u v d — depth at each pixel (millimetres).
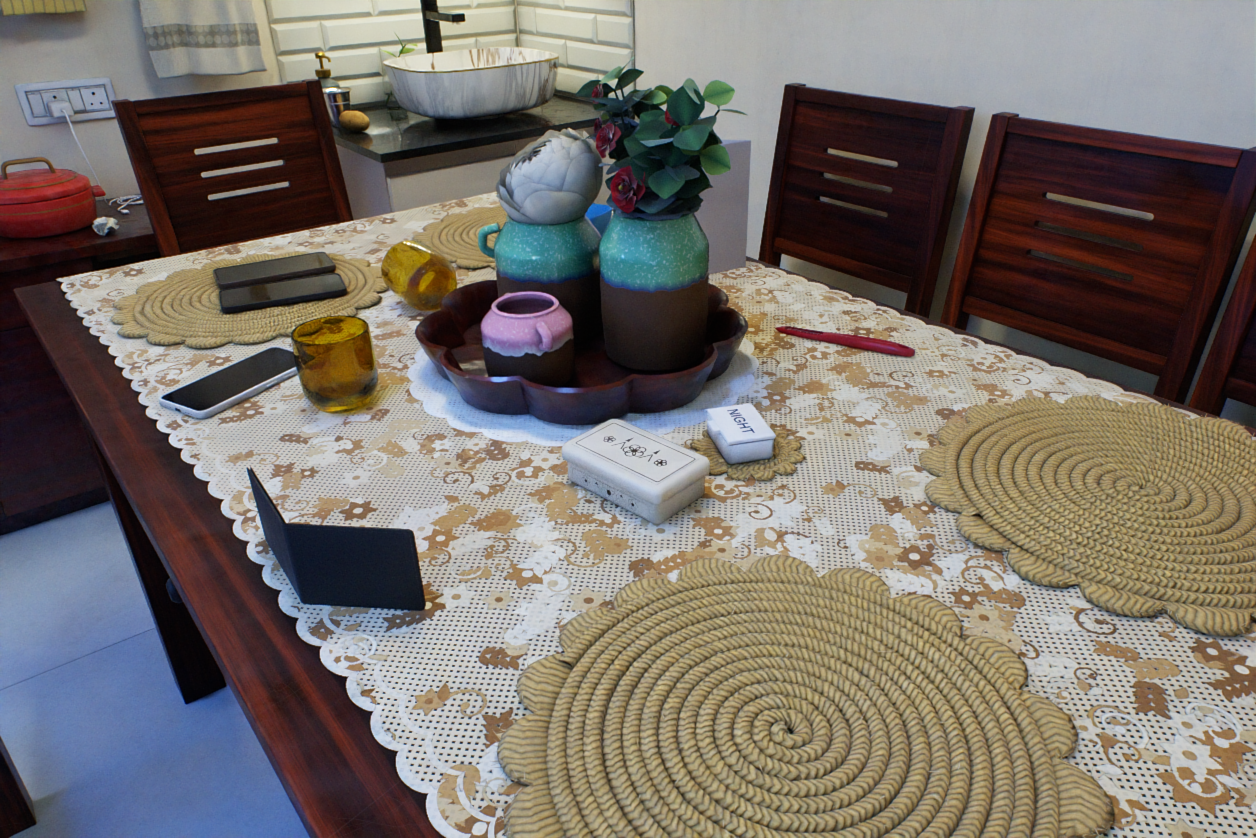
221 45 2196
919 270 1676
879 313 1163
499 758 556
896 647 628
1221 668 616
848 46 1844
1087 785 528
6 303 1893
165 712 1618
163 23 2104
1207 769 546
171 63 2143
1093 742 564
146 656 1742
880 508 786
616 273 962
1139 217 1506
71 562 2005
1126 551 717
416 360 1070
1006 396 959
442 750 568
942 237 1651
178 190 1898
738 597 676
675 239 943
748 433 842
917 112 1621
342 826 524
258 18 2315
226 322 1163
